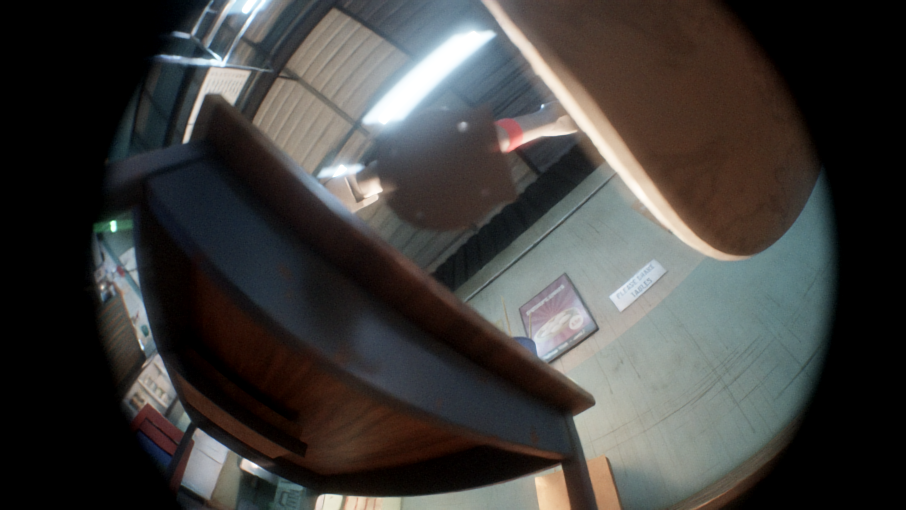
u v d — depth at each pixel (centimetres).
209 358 30.9
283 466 60.6
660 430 55.0
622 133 15.9
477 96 242.9
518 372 29.0
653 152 16.4
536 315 144.4
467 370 25.4
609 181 168.8
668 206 18.8
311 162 268.5
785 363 28.7
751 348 42.8
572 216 180.7
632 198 138.5
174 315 19.7
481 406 22.8
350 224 19.9
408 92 181.5
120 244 132.6
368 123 253.7
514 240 241.1
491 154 19.8
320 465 59.6
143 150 187.0
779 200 17.0
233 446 50.0
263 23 152.9
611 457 61.5
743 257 22.3
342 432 39.8
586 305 121.7
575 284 137.4
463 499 86.6
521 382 30.2
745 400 35.8
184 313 22.7
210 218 12.1
